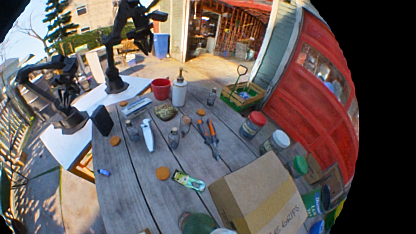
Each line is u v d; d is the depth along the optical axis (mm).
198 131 448
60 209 715
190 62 3601
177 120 483
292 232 99
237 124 476
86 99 715
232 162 352
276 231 117
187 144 401
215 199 259
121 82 763
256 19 3638
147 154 371
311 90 853
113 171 325
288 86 1207
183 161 357
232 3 2105
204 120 487
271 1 626
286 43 862
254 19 3700
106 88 795
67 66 309
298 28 533
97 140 403
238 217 166
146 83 850
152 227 229
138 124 464
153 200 276
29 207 556
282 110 1449
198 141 411
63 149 429
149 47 380
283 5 476
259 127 1551
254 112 365
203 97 614
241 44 4623
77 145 451
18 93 1058
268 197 171
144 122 436
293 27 603
